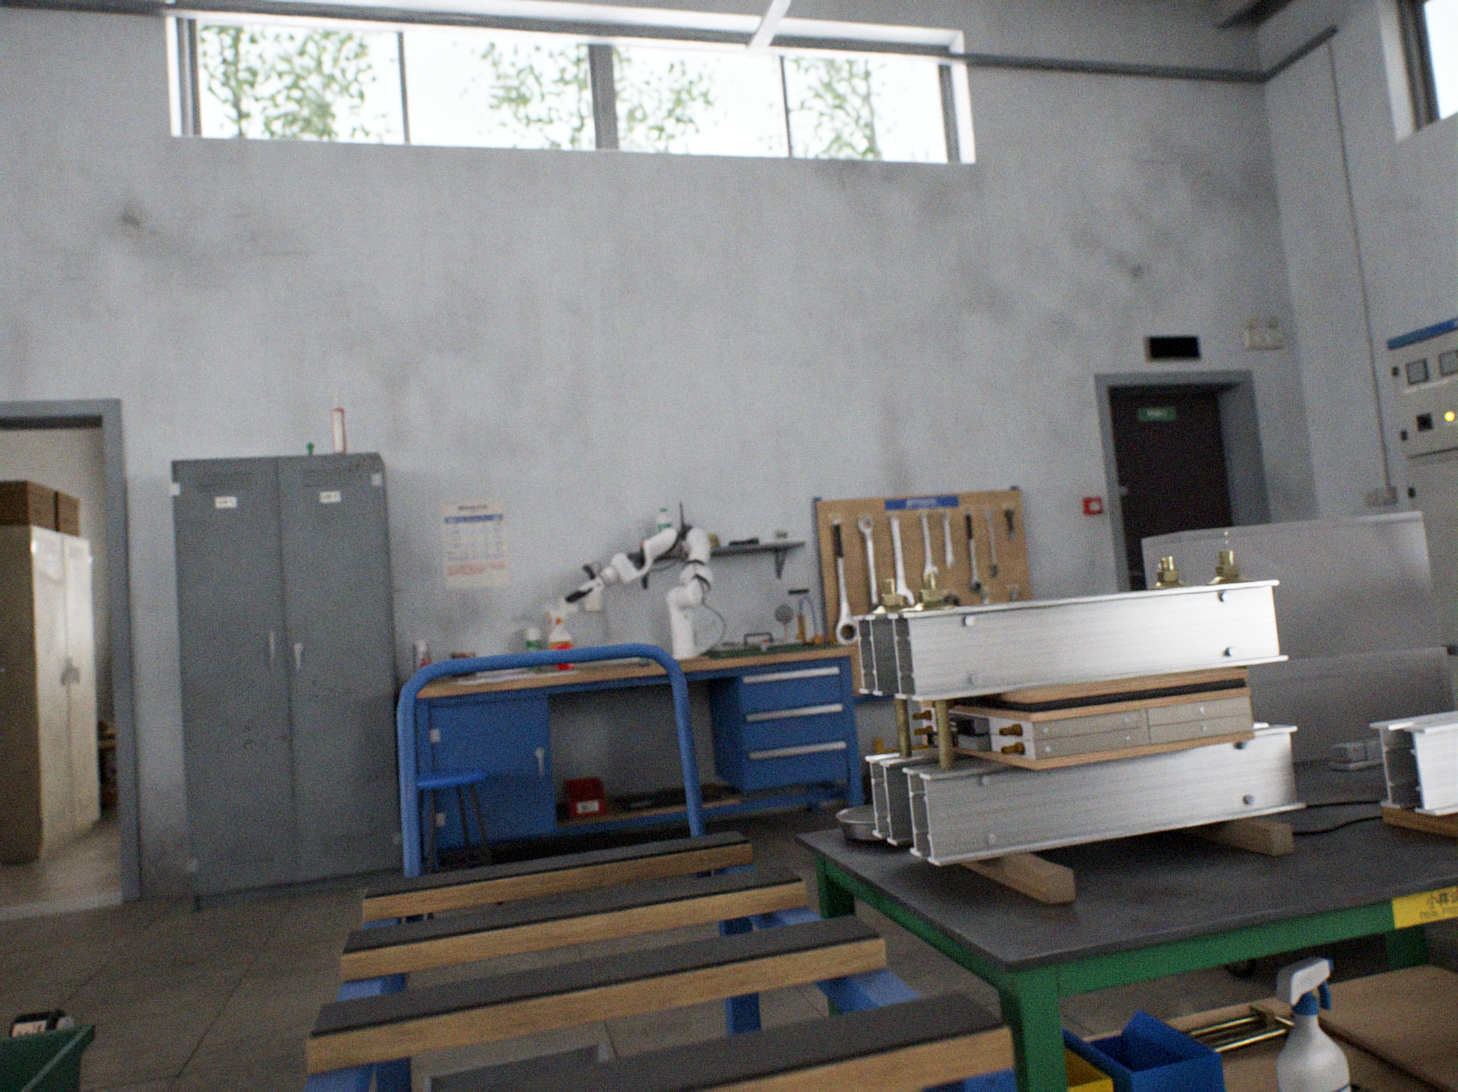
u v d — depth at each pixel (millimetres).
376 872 4222
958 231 5576
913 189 5531
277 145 4723
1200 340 5907
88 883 4746
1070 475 5609
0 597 5538
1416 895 1286
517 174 4993
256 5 4898
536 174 5016
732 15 5363
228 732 4098
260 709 4135
